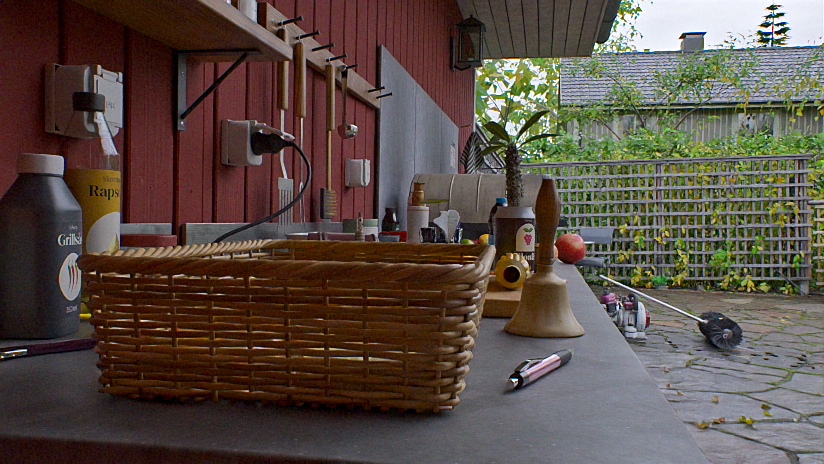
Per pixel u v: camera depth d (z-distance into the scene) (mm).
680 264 10527
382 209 2456
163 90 1079
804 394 4229
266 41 1054
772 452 3134
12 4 779
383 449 343
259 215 1446
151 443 347
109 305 417
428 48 3455
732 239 10523
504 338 670
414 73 3106
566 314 696
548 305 692
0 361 533
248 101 1385
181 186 1136
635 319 6069
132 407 411
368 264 387
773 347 5818
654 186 10743
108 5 878
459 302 393
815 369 4972
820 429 3521
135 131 1008
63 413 398
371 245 740
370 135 2349
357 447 345
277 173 1540
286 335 402
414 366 398
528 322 691
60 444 353
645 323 6015
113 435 359
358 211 2215
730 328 5657
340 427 377
